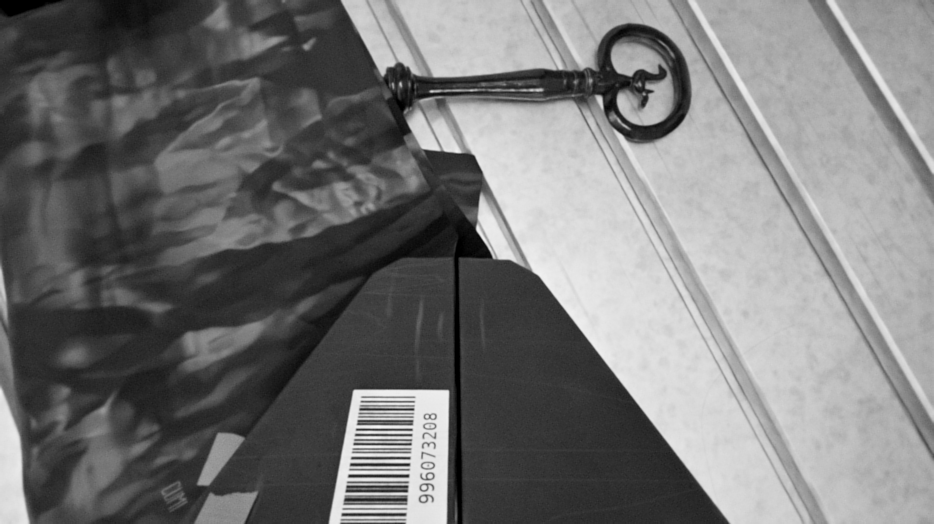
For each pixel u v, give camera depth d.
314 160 0.215
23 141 0.186
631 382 0.218
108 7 0.185
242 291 0.207
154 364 0.193
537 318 0.101
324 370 0.090
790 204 0.247
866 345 0.229
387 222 0.215
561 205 0.228
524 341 0.096
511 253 0.236
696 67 0.244
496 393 0.087
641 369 0.220
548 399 0.086
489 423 0.083
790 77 0.246
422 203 0.216
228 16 0.203
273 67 0.209
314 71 0.211
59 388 0.181
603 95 0.231
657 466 0.078
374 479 0.075
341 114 0.214
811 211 0.238
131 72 0.195
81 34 0.184
